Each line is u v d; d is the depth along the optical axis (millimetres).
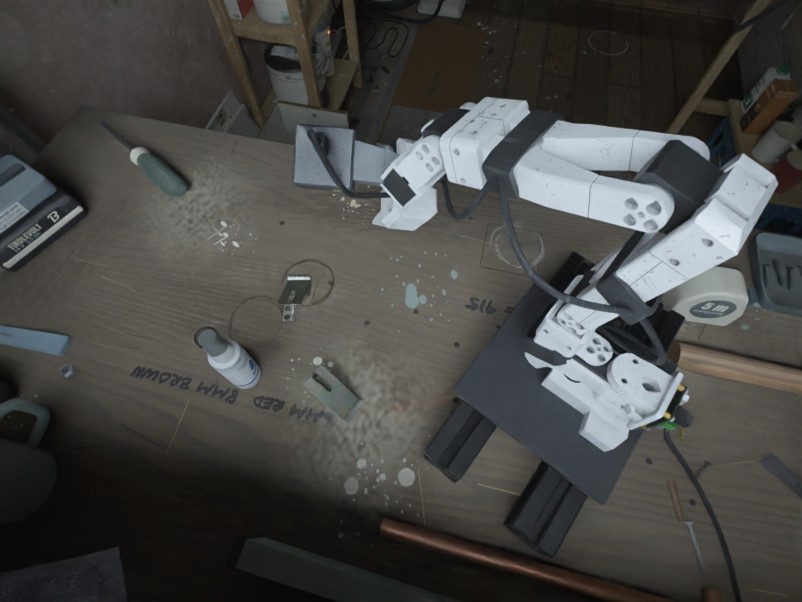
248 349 478
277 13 1276
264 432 437
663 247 208
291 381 461
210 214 564
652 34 2081
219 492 411
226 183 588
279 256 534
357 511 404
